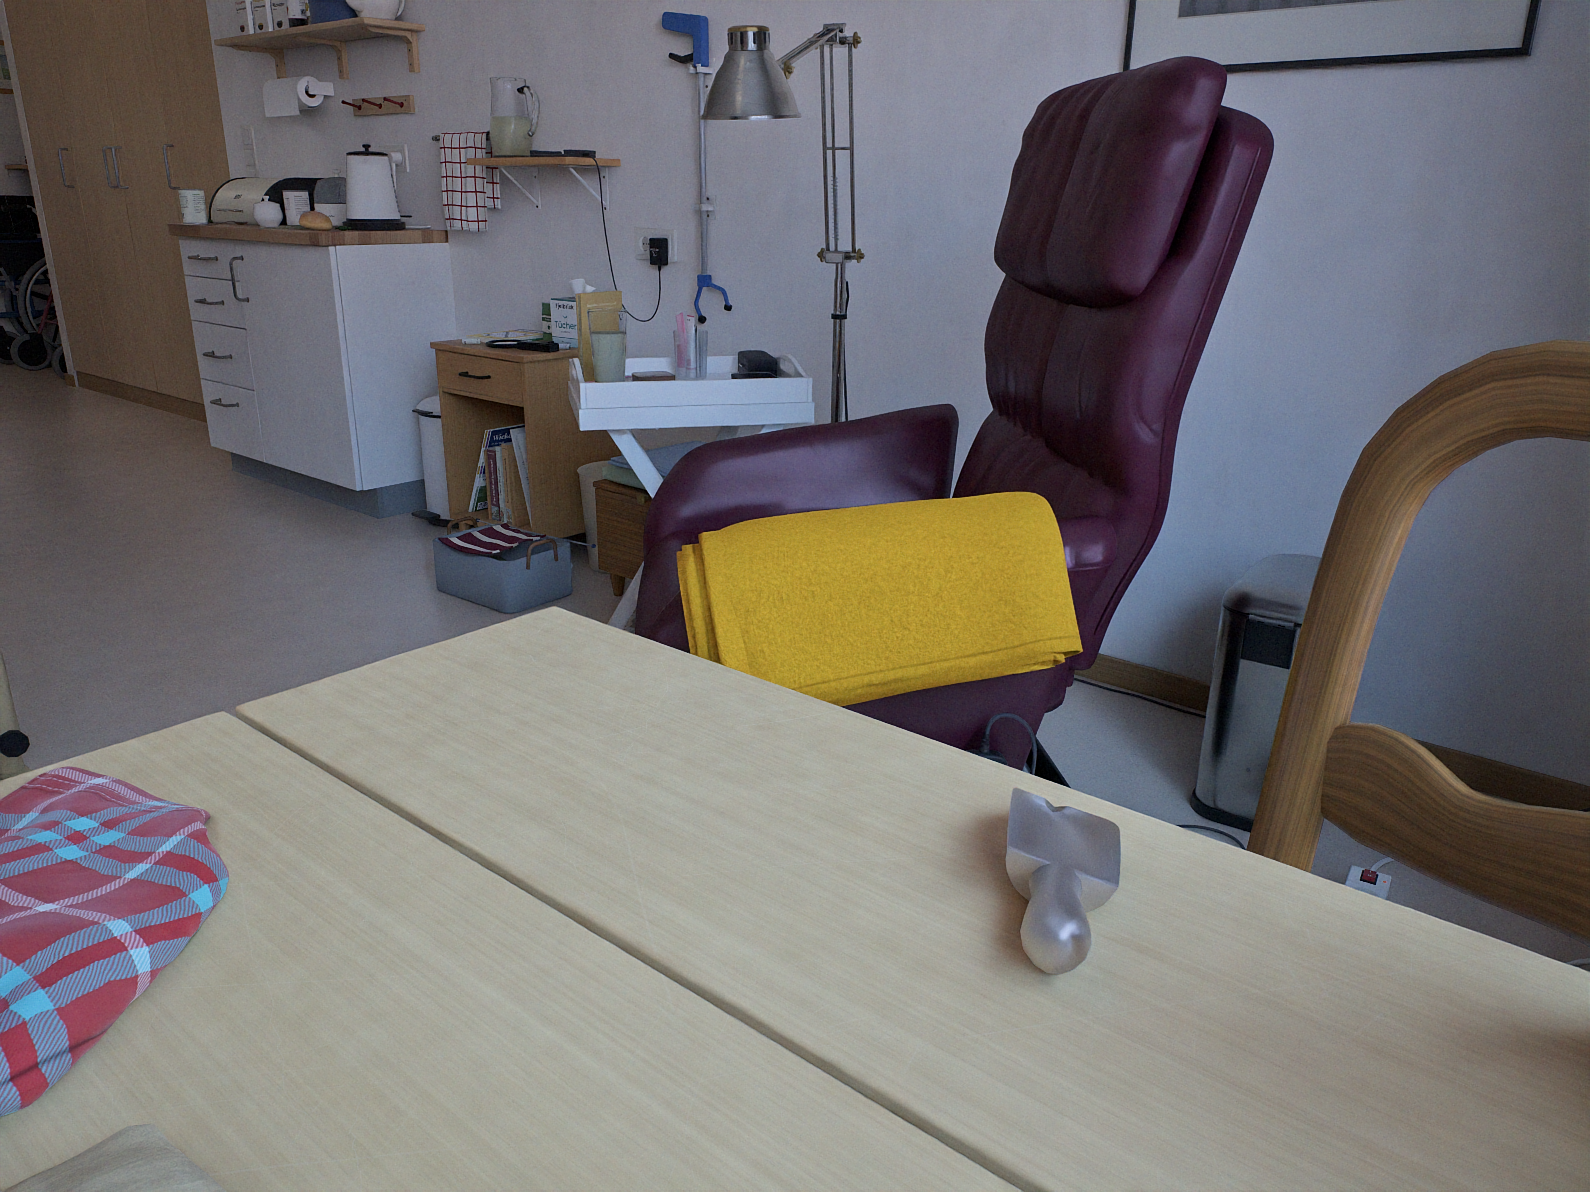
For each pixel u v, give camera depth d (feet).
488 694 1.900
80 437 15.520
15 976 1.097
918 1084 1.079
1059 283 5.016
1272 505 7.079
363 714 1.822
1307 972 1.242
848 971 1.234
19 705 7.524
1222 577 7.395
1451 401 2.140
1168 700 7.801
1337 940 1.297
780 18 8.523
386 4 10.905
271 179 12.563
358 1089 1.064
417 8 11.193
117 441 15.307
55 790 1.534
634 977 1.221
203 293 12.720
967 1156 1.021
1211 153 4.237
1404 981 1.230
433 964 1.237
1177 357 4.335
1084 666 4.956
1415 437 2.197
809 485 6.304
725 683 1.955
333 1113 1.036
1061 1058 1.113
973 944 1.281
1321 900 1.370
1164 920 1.328
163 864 1.323
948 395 8.385
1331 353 6.651
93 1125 1.019
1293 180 6.557
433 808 1.548
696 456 6.283
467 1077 1.080
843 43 6.863
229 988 1.195
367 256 11.145
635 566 9.326
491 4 10.501
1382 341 6.465
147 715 7.406
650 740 1.748
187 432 15.924
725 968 1.236
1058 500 4.892
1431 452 2.176
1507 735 6.546
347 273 11.030
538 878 1.394
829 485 6.316
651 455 9.397
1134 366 4.348
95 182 16.937
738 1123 1.031
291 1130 1.016
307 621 9.046
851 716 1.837
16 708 7.480
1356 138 6.302
